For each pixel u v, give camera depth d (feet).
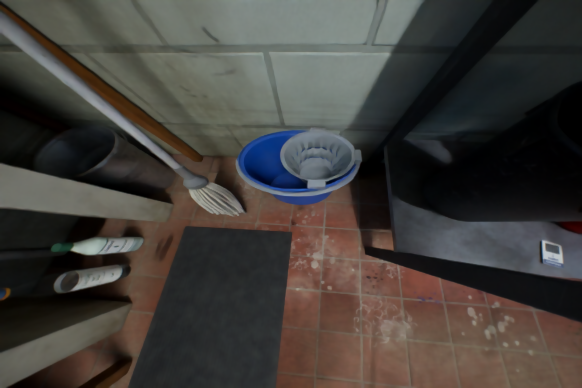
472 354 1.533
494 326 1.610
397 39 0.904
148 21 0.905
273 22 0.870
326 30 0.889
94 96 0.733
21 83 1.386
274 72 1.137
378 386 1.472
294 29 0.894
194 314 1.714
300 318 1.683
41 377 1.573
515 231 1.259
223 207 1.780
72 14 0.895
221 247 1.965
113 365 1.519
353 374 1.507
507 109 1.307
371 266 1.849
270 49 1.001
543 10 0.759
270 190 1.378
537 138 0.651
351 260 1.878
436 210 1.330
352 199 2.157
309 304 1.727
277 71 1.128
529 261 1.178
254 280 1.817
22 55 1.144
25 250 1.732
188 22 0.895
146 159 1.926
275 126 1.714
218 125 1.763
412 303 1.700
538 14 0.772
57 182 1.176
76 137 1.726
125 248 1.840
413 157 1.542
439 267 0.824
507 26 0.693
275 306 1.714
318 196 1.730
